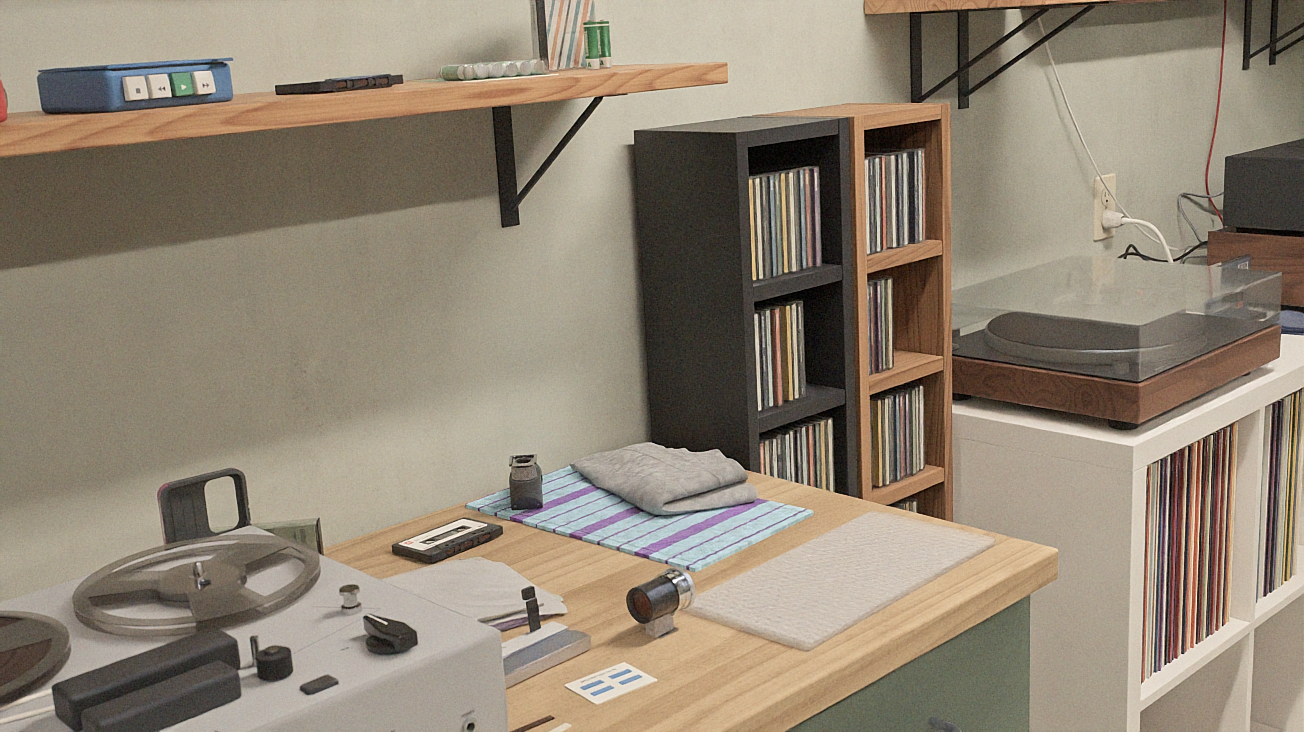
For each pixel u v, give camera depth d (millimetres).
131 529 1359
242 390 1420
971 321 2290
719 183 1626
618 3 1690
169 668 894
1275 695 2513
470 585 1331
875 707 1239
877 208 1806
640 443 1674
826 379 1810
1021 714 1415
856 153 1742
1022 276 2377
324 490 1501
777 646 1195
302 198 1437
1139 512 1843
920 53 2099
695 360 1715
